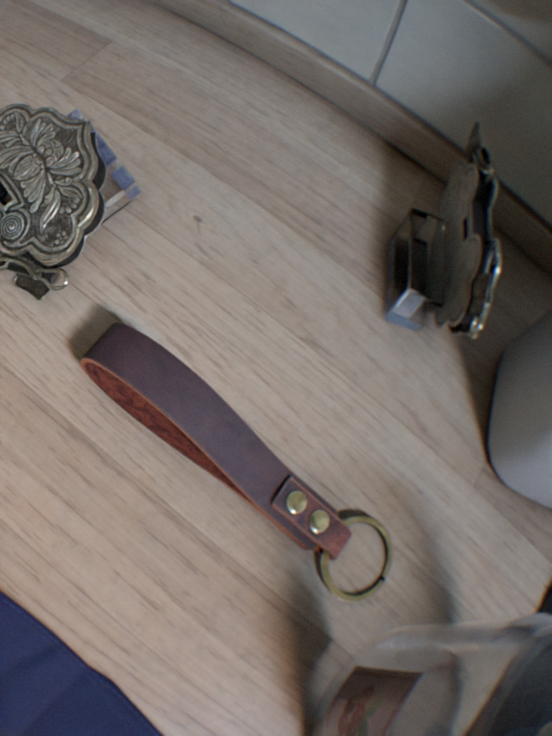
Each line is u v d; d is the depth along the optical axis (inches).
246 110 11.17
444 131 9.37
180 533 8.00
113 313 9.58
